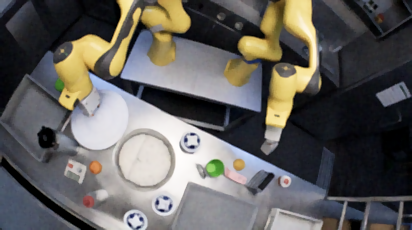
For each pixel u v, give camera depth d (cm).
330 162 233.4
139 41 105.0
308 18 52.5
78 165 63.6
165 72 105.5
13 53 90.3
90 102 53.8
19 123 56.3
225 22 132.8
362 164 265.1
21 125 56.6
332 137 206.1
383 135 322.2
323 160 228.7
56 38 143.1
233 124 153.8
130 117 79.0
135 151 69.9
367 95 122.4
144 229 68.4
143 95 172.7
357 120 155.9
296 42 133.3
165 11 71.3
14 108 55.9
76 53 36.1
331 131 195.8
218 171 81.6
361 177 256.6
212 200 80.6
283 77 49.5
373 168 278.7
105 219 63.8
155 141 74.4
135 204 70.2
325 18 137.4
